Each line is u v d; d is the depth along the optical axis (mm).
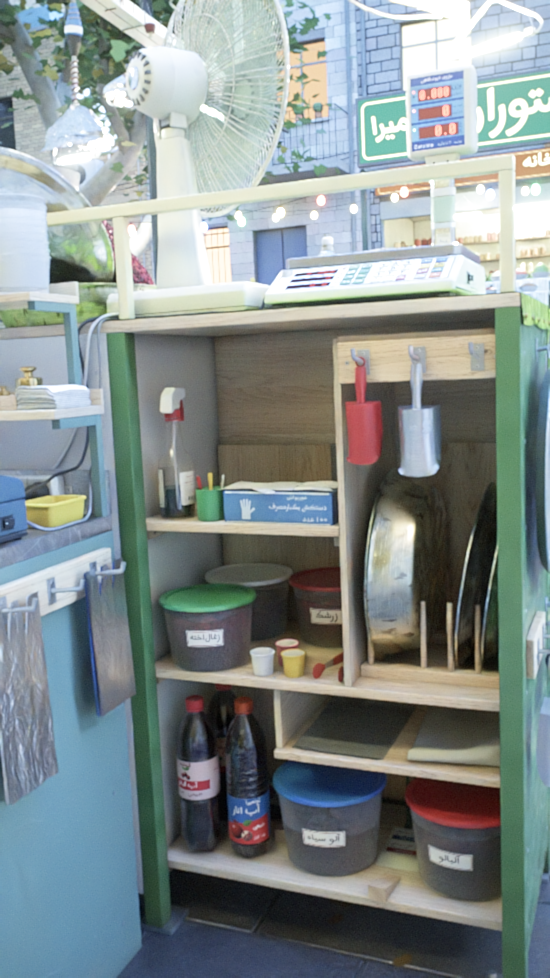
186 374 1971
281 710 1737
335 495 1640
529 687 1589
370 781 1809
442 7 2280
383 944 1774
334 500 1636
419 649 1850
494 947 1750
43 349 1749
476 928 1811
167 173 1683
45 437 1775
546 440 1471
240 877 1796
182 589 1884
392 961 1722
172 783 1927
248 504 1692
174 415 1761
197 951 1777
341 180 1488
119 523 1738
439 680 1647
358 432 1518
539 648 1568
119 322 1677
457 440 1919
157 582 1859
